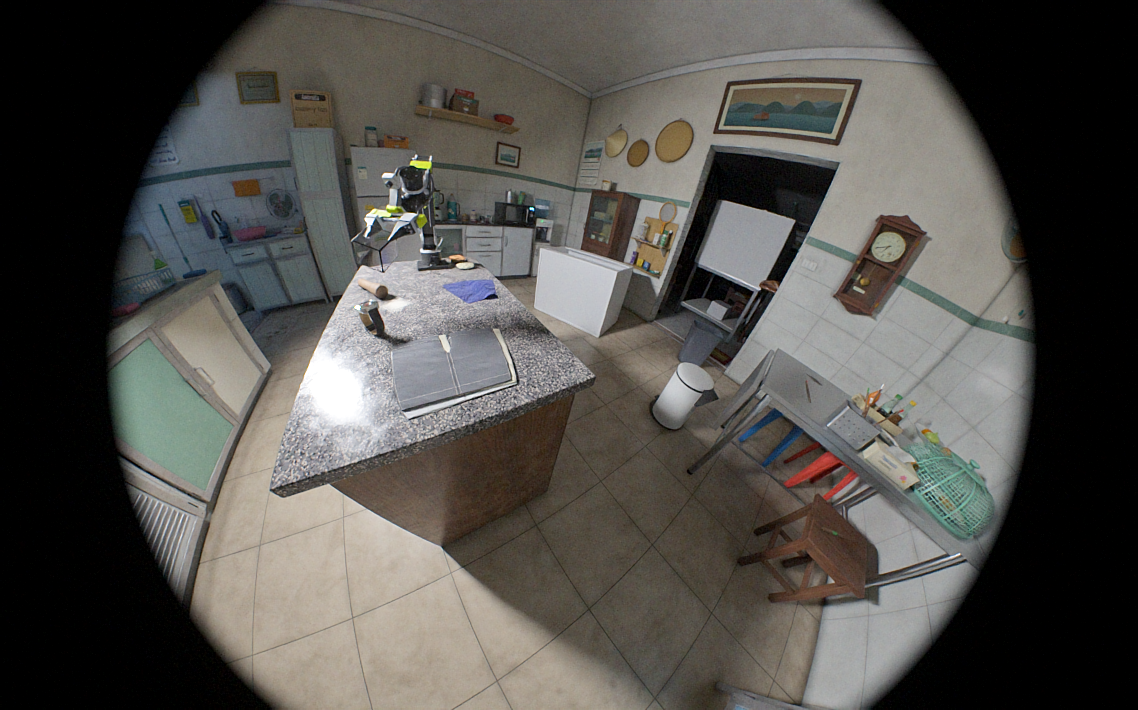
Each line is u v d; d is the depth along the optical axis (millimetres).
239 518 412
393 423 290
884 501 617
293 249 1379
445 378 384
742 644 460
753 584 649
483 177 2480
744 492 1058
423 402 329
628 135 2263
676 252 2341
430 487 404
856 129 732
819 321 1340
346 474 222
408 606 472
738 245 2391
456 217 2475
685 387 1219
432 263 901
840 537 470
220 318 603
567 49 1516
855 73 564
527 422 481
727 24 795
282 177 1181
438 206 2381
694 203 2009
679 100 1638
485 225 2501
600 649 477
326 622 334
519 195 2649
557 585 644
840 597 477
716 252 2647
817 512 562
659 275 2509
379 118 1443
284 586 348
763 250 2169
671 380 1349
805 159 1112
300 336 1363
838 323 1222
